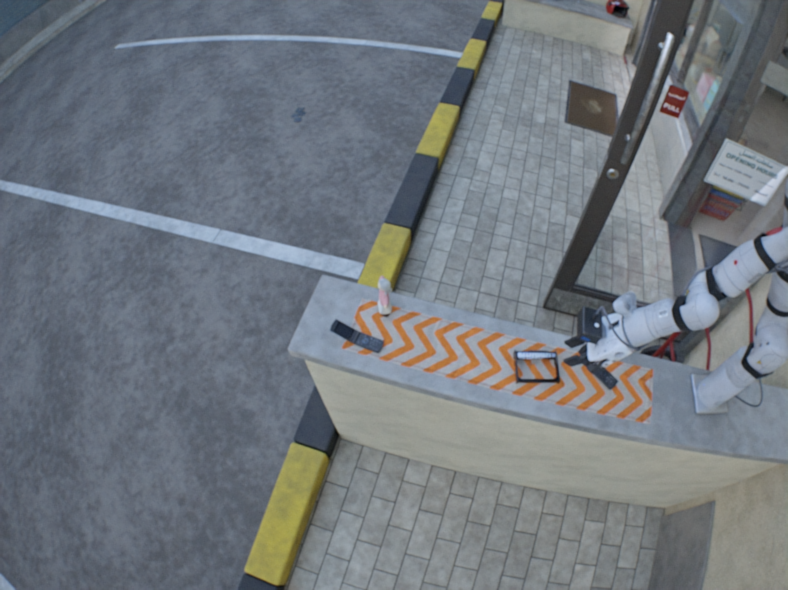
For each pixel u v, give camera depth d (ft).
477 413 3.819
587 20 12.391
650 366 3.597
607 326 3.015
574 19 12.531
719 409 3.304
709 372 3.549
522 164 9.341
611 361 2.979
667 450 3.522
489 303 7.416
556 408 3.405
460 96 10.052
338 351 3.654
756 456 3.071
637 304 6.576
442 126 9.345
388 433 5.153
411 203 8.044
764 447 3.098
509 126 10.098
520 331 3.783
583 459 4.211
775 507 3.065
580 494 5.546
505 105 10.605
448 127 9.330
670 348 5.704
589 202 5.279
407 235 7.643
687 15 2.989
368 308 3.878
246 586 4.545
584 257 6.083
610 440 3.610
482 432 4.216
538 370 3.584
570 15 12.458
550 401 3.435
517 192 8.854
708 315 2.341
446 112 9.651
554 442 3.970
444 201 8.653
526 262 7.893
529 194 8.836
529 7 12.704
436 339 3.728
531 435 3.953
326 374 4.062
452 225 8.320
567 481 5.079
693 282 2.515
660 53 3.415
